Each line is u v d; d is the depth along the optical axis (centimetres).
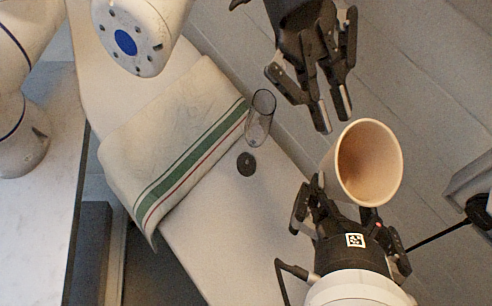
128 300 148.7
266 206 75.7
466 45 45.4
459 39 45.7
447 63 48.5
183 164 77.2
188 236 71.5
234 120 83.0
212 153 78.9
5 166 78.4
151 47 33.0
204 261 69.8
